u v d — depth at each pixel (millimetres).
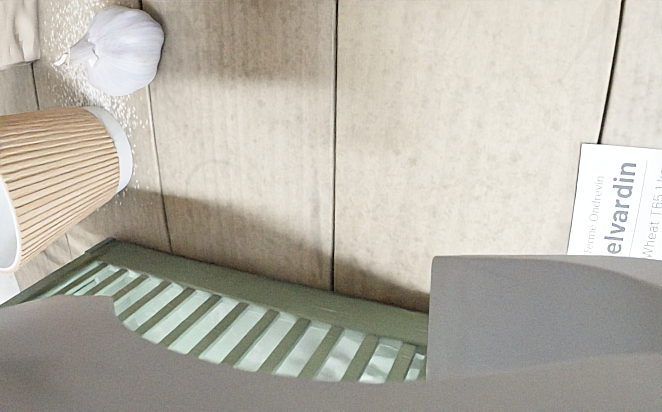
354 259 293
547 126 218
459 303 92
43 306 61
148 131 319
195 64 281
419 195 259
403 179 259
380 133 253
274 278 324
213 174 310
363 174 267
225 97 283
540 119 218
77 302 60
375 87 244
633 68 192
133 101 313
